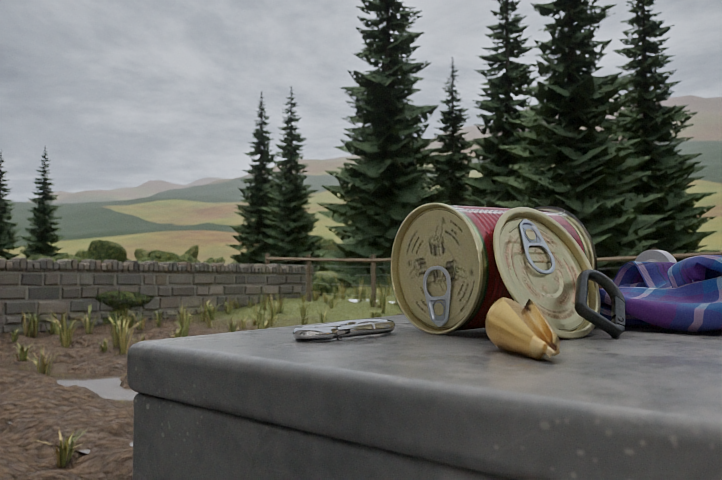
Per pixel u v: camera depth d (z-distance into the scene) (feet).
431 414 0.750
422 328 1.354
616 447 0.613
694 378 0.792
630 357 0.978
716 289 1.434
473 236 1.231
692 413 0.603
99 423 16.885
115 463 13.573
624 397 0.677
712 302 1.388
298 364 0.924
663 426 0.592
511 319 1.007
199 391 1.041
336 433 0.850
